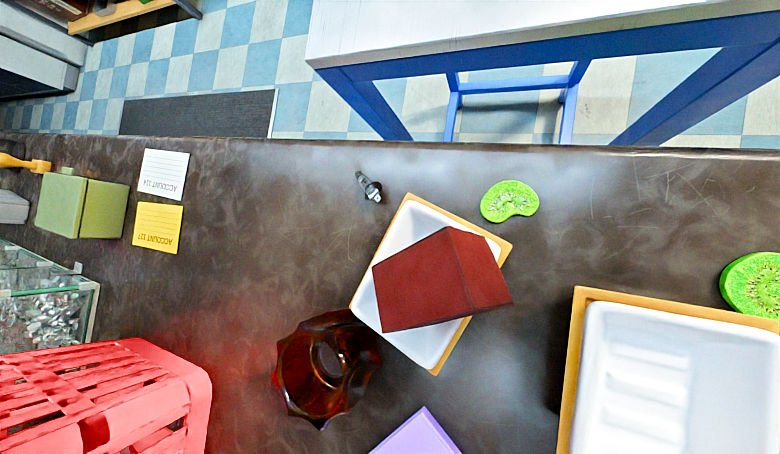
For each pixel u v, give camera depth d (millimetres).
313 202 299
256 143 341
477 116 1081
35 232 582
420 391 238
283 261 309
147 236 414
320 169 299
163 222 401
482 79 1084
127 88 2170
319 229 293
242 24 1680
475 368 222
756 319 139
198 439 326
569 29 196
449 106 988
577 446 153
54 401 246
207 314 352
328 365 250
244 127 1598
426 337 209
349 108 1323
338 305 277
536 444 202
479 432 218
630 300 159
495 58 241
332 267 283
